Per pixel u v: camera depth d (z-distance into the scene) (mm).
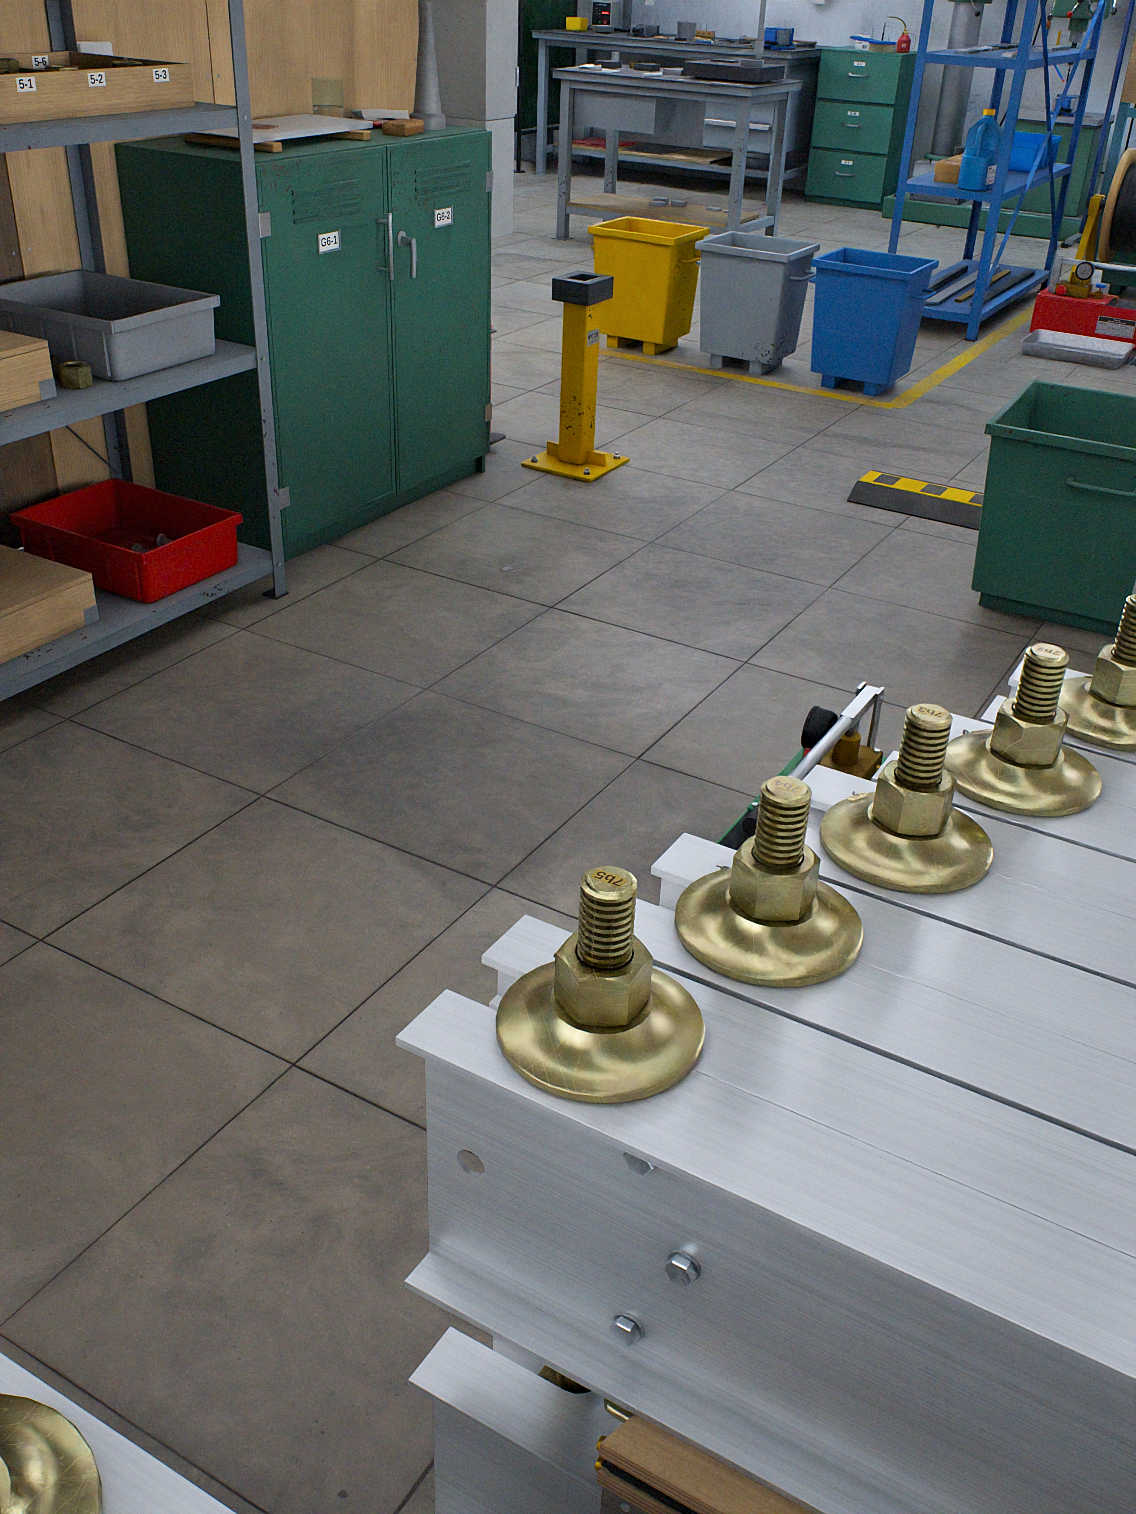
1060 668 1168
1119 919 1057
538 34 8756
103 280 2973
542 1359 986
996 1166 835
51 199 2964
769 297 4906
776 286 4874
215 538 3033
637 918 1033
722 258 4928
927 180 5637
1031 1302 752
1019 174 5913
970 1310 753
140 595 2916
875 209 8472
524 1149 945
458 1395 1085
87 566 2968
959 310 5703
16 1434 648
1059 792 1192
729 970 975
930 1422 854
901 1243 782
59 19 2851
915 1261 772
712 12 8896
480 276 3705
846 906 1041
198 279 3101
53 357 2682
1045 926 1046
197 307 2799
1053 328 5726
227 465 3302
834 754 2241
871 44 8104
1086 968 1006
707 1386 954
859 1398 879
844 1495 905
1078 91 8038
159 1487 643
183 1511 634
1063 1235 792
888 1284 822
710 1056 908
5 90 2328
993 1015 955
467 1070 888
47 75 2390
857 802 1168
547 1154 935
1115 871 1113
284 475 3251
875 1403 873
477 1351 1119
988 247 5485
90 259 3091
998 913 1057
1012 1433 822
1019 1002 968
